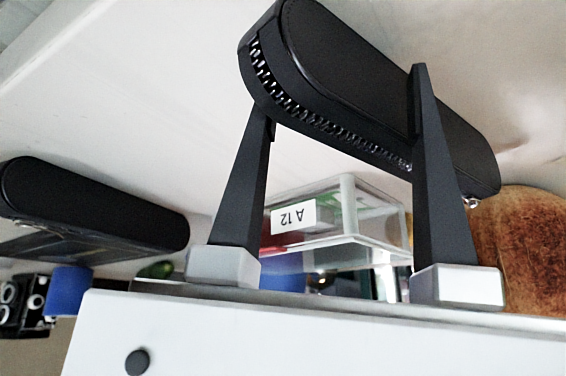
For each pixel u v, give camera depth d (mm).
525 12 133
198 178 283
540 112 198
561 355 77
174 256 612
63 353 1471
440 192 113
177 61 156
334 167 266
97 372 86
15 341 1342
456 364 79
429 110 126
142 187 300
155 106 189
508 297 254
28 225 242
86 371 86
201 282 106
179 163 256
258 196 126
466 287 97
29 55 160
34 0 580
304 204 289
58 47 148
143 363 84
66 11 147
